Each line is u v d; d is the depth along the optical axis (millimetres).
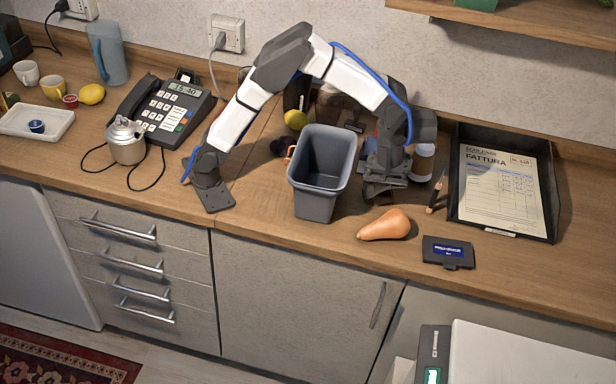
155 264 1375
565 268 1125
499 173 1318
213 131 1062
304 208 1120
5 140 1250
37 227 1411
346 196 1221
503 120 1393
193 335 1632
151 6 1420
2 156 1211
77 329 1880
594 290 1090
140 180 1197
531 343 945
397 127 1001
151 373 1790
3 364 1759
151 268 1318
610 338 1114
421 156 1210
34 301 1783
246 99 995
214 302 1442
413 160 1234
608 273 1126
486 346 932
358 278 1185
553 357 929
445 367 930
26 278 1665
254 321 1461
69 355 1802
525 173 1327
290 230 1131
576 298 1071
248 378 1808
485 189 1271
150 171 1220
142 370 1790
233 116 1029
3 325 1859
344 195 1222
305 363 1570
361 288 1210
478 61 1291
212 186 1184
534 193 1277
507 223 1193
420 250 1124
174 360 1830
